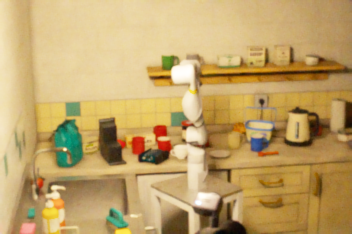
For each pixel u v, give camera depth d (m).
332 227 4.052
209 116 4.371
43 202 3.278
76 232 2.950
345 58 4.383
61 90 4.213
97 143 4.055
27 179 3.454
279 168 3.888
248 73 4.331
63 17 4.088
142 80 4.259
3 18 2.964
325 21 4.296
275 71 4.349
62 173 3.720
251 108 4.395
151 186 3.445
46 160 3.907
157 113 4.323
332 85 4.424
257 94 4.363
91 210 3.645
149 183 3.834
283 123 4.438
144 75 4.252
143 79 4.258
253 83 4.353
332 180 3.962
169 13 4.162
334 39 4.337
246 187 3.904
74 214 3.640
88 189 3.609
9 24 3.162
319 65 4.210
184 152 3.872
